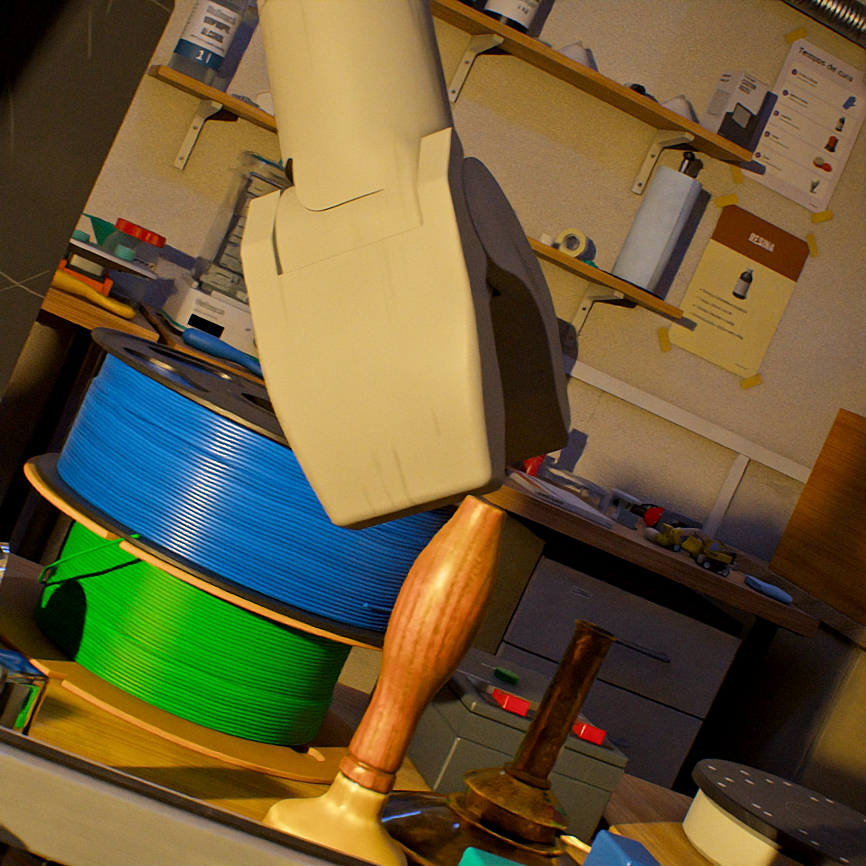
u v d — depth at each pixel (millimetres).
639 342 3643
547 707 632
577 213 3567
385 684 538
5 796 401
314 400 643
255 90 3377
